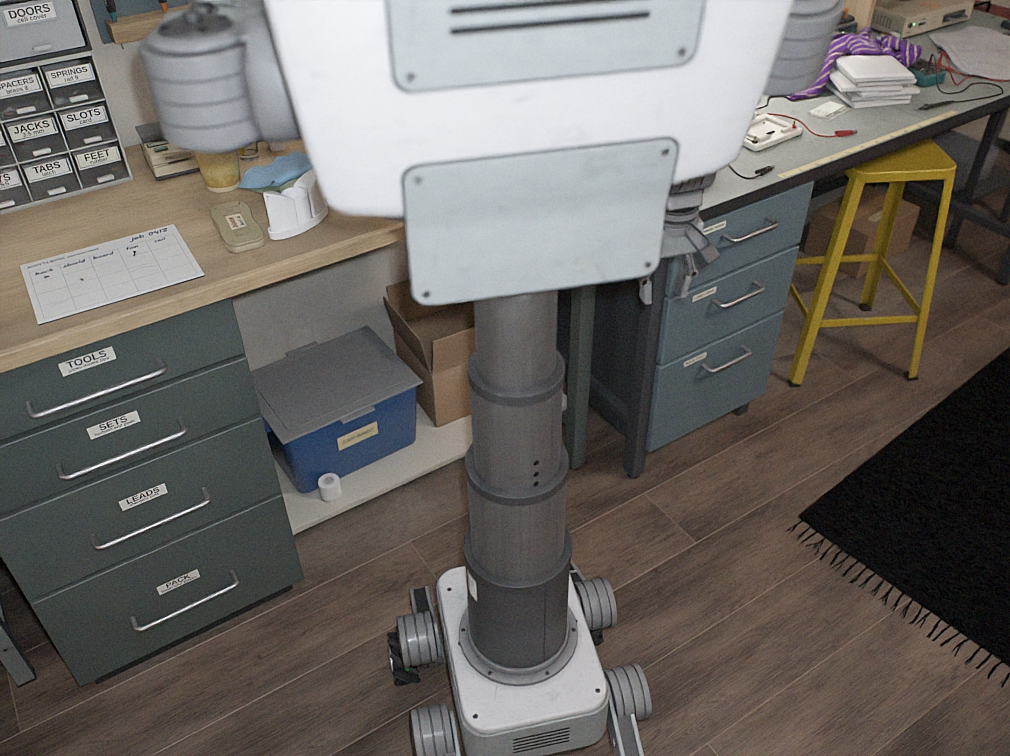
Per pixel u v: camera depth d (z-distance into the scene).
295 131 0.817
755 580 2.017
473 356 1.103
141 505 1.561
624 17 0.700
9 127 1.488
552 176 0.797
